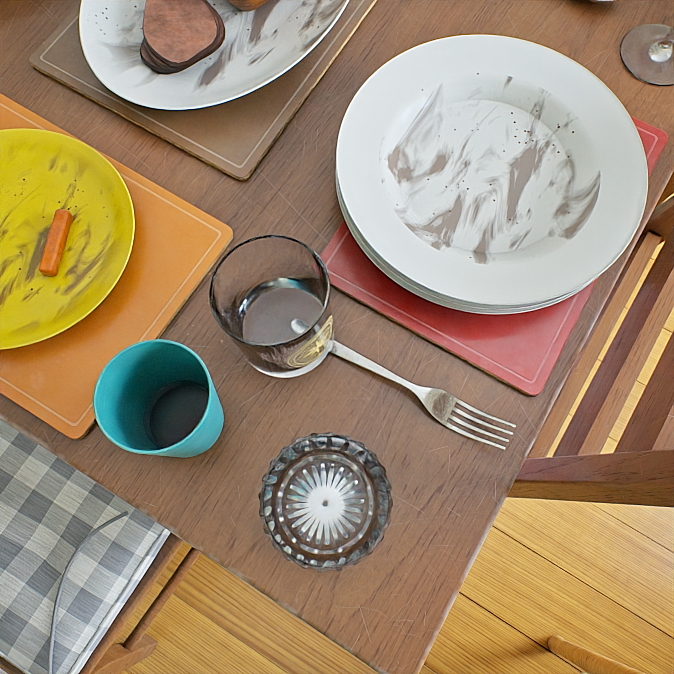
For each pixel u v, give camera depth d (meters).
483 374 0.487
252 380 0.480
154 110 0.547
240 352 0.487
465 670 1.097
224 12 0.574
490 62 0.521
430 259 0.463
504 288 0.456
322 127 0.554
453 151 0.511
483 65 0.520
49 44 0.565
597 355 0.642
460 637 1.113
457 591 0.438
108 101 0.548
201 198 0.528
